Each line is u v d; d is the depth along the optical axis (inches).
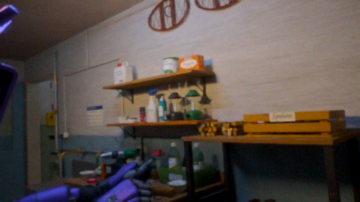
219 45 67.11
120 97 94.46
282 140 40.90
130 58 90.96
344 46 49.08
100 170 78.21
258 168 59.85
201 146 70.47
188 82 73.70
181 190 57.29
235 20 64.18
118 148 94.88
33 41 122.82
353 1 48.23
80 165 109.90
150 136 83.75
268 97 58.50
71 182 72.49
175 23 76.20
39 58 143.40
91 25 106.25
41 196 45.91
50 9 89.60
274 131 43.98
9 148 149.75
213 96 68.13
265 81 59.00
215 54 67.88
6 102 27.81
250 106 61.31
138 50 88.18
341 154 49.19
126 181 46.03
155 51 82.71
